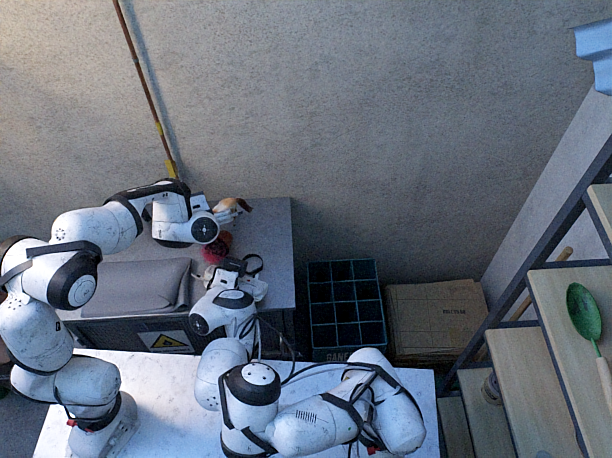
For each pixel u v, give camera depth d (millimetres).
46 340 1034
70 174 1702
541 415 1447
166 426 1474
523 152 1751
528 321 1628
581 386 1114
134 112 1495
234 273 1469
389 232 2121
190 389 1534
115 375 1199
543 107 1581
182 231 1331
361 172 1787
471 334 2211
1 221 1894
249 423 999
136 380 1550
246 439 1012
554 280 1260
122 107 1477
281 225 1795
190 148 1635
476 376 1894
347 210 1972
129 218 1161
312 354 2044
